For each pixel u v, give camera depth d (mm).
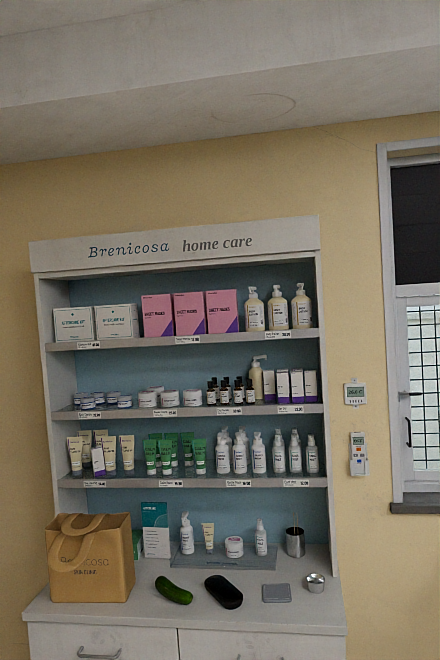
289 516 1825
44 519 2020
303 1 1251
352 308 1761
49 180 1912
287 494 1820
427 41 1211
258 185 1784
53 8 1276
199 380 1844
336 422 1799
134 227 1870
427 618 1796
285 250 1528
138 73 1333
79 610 1509
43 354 1703
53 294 1782
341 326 1772
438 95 1532
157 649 1464
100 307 1720
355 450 1770
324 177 1744
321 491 1799
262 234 1536
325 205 1751
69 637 1509
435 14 1204
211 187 1812
